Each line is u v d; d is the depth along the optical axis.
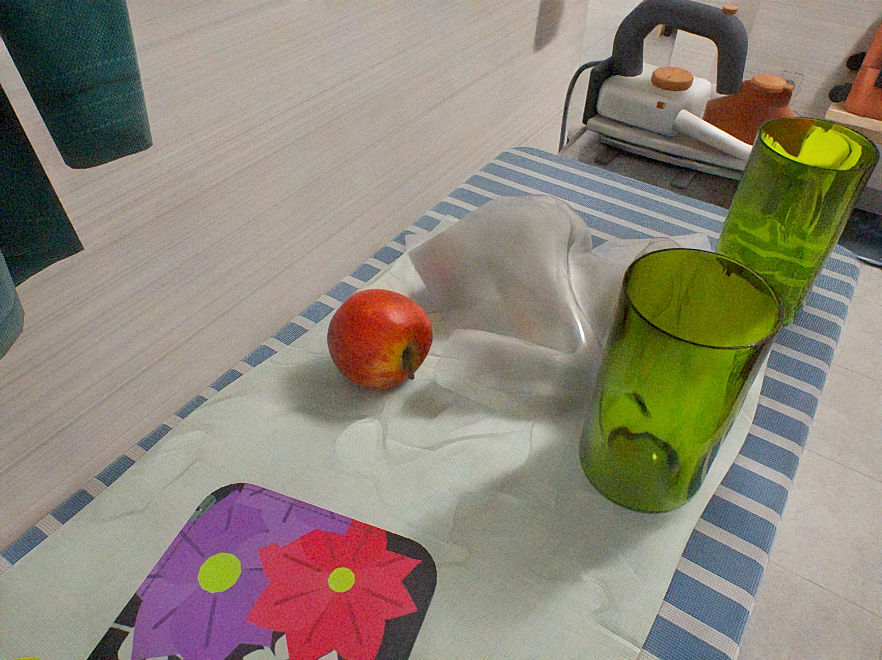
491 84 0.822
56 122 0.238
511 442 0.428
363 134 0.643
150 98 0.436
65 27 0.221
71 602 0.346
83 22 0.224
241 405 0.446
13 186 0.256
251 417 0.438
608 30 3.522
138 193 0.456
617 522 0.387
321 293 0.689
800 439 0.438
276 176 0.564
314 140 0.587
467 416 0.443
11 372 0.429
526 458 0.419
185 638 0.331
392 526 0.383
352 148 0.637
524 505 0.395
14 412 0.442
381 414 0.443
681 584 0.362
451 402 0.452
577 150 0.738
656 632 0.343
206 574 0.355
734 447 0.429
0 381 0.425
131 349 0.505
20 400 0.442
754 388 0.467
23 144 0.252
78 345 0.464
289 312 0.655
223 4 0.455
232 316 0.587
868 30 2.002
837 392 1.659
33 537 0.374
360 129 0.636
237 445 0.422
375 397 0.454
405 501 0.395
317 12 0.531
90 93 0.236
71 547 0.368
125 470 0.408
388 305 0.426
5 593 0.349
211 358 0.585
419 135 0.729
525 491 0.402
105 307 0.470
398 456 0.418
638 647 0.336
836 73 2.109
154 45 0.424
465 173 0.856
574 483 0.407
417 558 0.364
